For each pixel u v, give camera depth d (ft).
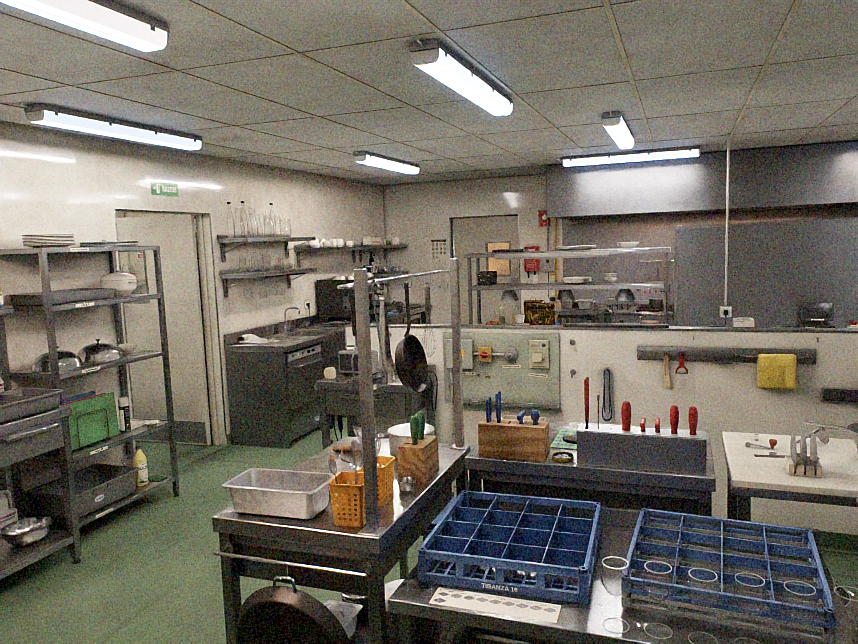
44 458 13.157
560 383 13.354
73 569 12.324
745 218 24.860
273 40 8.499
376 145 17.818
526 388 13.568
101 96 11.288
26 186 13.627
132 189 16.203
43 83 10.341
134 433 14.589
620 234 26.450
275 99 11.899
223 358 19.428
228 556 6.793
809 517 12.091
